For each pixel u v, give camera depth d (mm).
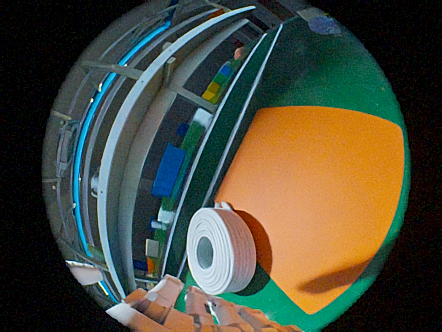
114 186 303
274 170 183
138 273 8059
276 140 198
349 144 87
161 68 257
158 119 434
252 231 173
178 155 805
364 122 64
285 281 91
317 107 137
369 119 55
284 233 130
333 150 107
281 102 215
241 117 335
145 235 8629
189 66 432
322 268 66
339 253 59
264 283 112
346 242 58
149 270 769
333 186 98
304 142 149
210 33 360
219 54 7473
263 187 190
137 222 8148
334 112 109
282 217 142
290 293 74
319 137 129
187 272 285
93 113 512
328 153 113
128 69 276
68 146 234
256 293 109
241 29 4090
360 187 66
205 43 419
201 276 144
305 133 150
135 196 434
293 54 209
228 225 155
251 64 461
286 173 162
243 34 4526
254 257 131
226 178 288
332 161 106
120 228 394
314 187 119
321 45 110
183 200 518
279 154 184
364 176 63
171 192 826
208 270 144
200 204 361
